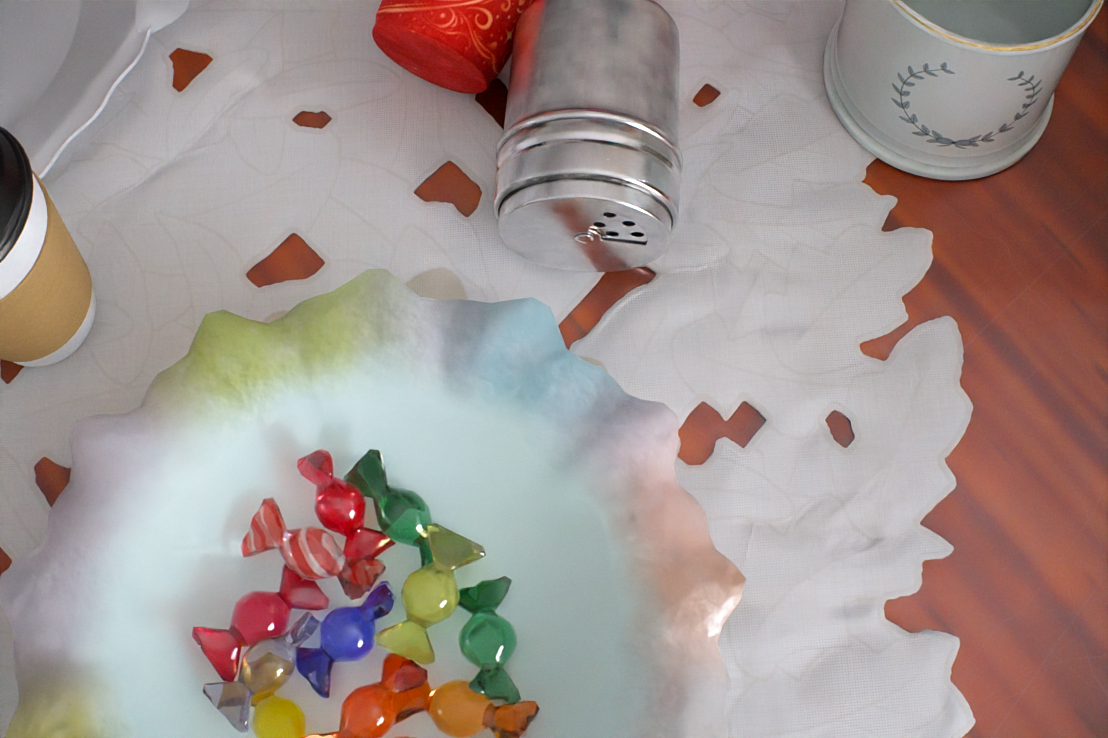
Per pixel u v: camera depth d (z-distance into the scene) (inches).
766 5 20.83
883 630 17.43
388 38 19.46
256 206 20.05
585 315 19.21
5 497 18.68
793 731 17.05
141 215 20.12
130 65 20.25
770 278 19.22
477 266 19.52
